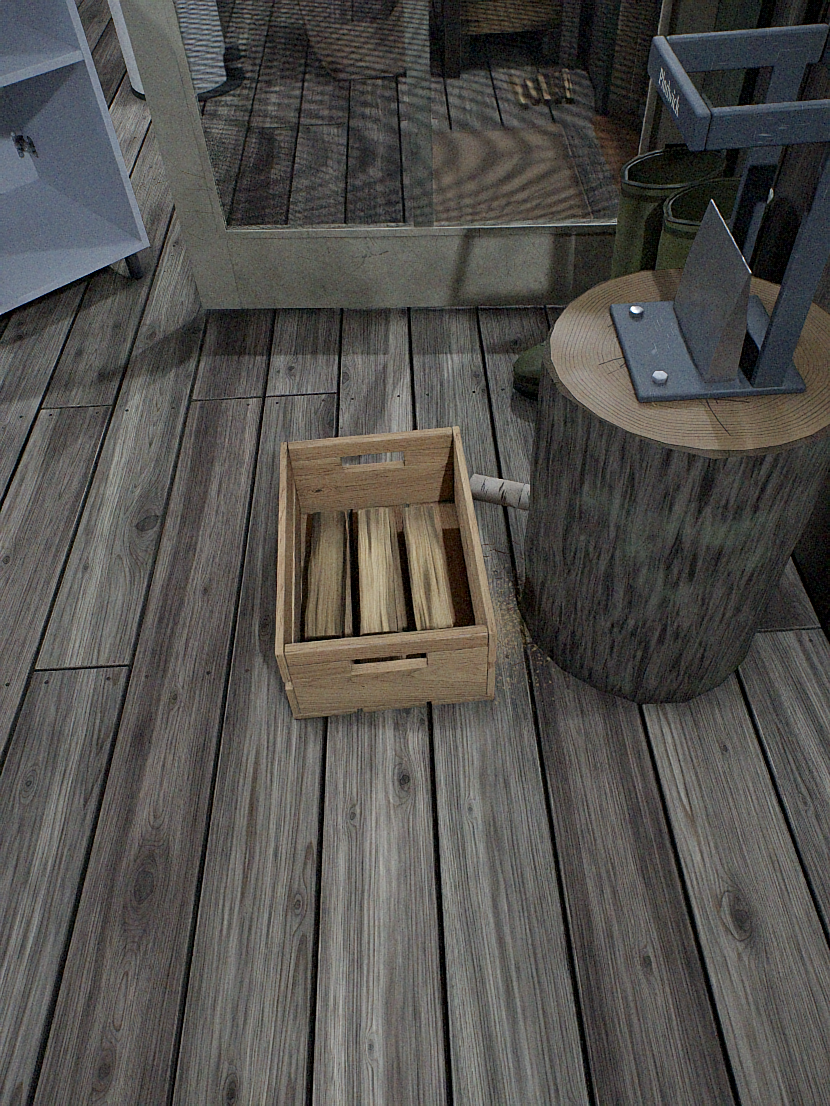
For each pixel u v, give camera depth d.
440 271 1.741
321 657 1.075
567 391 0.904
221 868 1.049
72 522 1.451
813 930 0.975
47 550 1.411
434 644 1.075
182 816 1.095
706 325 0.879
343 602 1.258
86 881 1.047
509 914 0.999
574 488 0.971
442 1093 0.887
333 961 0.973
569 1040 0.913
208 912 1.015
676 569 0.957
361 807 1.092
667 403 0.883
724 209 1.331
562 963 0.962
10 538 1.433
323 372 1.696
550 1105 0.876
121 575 1.368
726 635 1.072
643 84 1.462
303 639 1.257
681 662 1.098
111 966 0.982
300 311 1.840
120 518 1.453
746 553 0.943
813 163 1.216
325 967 0.970
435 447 1.340
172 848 1.068
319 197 1.636
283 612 1.104
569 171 2.187
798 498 0.906
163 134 1.560
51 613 1.338
